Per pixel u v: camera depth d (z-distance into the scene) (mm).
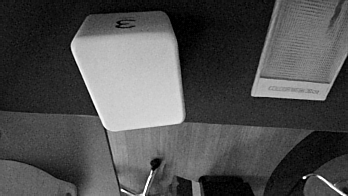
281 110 287
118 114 178
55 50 195
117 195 474
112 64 153
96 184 440
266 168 1714
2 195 337
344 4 214
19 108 222
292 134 1522
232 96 259
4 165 359
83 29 151
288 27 209
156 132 1296
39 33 184
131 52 150
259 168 1698
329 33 220
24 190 359
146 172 1496
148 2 185
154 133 1298
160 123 192
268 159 1648
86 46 142
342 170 1872
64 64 203
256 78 237
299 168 1781
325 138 1602
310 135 1559
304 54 240
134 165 1434
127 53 150
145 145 1344
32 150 362
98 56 148
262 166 1689
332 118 314
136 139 1302
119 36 144
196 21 201
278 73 250
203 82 241
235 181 1748
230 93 256
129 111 178
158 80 166
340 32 222
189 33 206
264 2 201
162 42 149
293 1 204
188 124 1302
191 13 196
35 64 199
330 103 295
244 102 268
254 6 202
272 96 256
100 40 142
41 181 384
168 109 184
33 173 379
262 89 247
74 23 184
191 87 242
